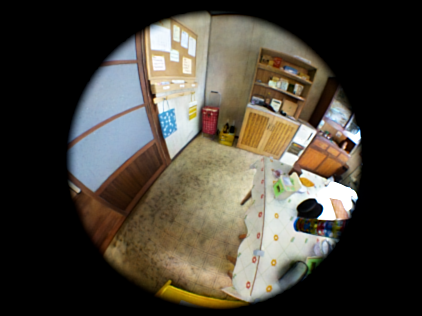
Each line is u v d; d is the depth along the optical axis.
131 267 0.403
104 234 0.509
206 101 1.786
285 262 0.189
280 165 0.566
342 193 0.393
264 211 0.347
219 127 2.101
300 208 0.307
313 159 1.312
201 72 1.257
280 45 0.705
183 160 1.470
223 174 1.349
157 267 0.481
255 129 1.435
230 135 1.693
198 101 1.572
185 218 0.871
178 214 0.890
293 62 0.766
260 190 0.467
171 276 0.451
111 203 0.563
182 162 1.437
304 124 1.030
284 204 0.367
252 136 1.535
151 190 1.035
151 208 0.878
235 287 0.190
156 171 1.150
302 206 0.309
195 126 1.824
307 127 1.040
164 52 0.540
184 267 0.531
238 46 0.932
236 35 0.808
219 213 0.950
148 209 0.862
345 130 0.757
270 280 0.152
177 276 0.461
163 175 1.223
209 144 1.841
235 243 0.727
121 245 0.512
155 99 0.738
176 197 1.028
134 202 0.842
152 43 0.393
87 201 0.656
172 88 0.820
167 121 0.975
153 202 0.933
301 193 0.401
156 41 0.407
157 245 0.626
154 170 1.112
